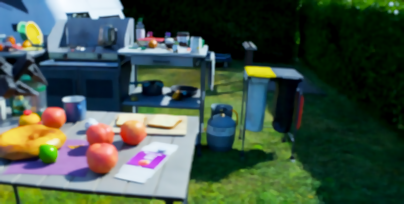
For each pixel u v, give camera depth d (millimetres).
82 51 2473
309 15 5955
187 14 6552
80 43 2839
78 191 797
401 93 2926
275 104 2665
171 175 887
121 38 2811
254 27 6588
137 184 834
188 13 6599
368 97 3744
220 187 2156
